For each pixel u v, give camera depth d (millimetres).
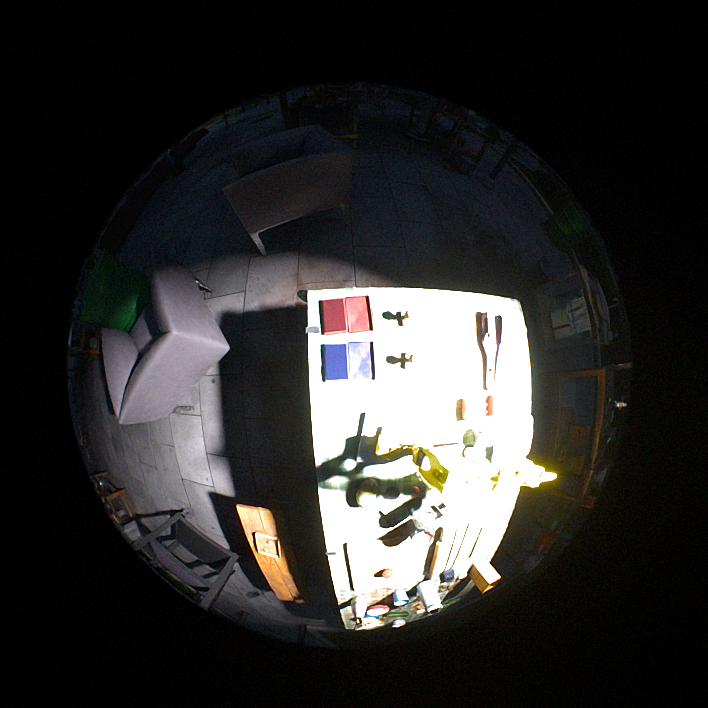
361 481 537
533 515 1205
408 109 1771
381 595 490
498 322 542
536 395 1297
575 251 1351
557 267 1424
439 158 1489
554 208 1454
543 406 1292
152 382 601
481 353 570
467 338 572
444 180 1442
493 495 534
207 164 1450
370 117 1595
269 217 946
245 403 1249
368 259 1335
